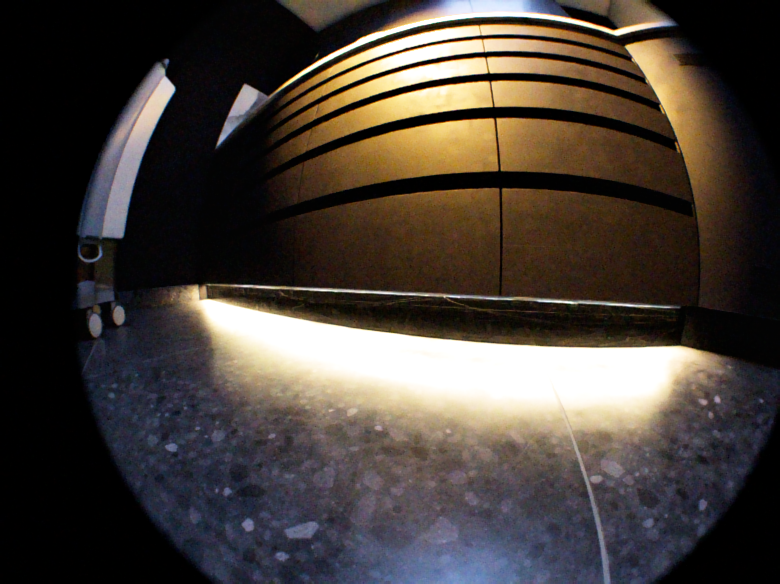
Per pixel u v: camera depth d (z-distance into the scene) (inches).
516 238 13.73
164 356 6.99
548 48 10.13
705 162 5.94
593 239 12.19
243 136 23.36
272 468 3.88
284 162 19.46
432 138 14.57
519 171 13.15
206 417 4.57
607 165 11.09
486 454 5.62
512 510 3.41
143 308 16.36
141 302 15.84
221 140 27.88
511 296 14.19
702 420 3.32
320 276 18.55
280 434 5.43
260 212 21.15
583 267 12.60
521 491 3.98
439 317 18.19
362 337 17.99
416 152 15.04
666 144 9.40
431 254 15.46
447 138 14.26
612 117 10.06
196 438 3.34
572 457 4.82
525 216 13.41
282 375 9.67
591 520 2.38
